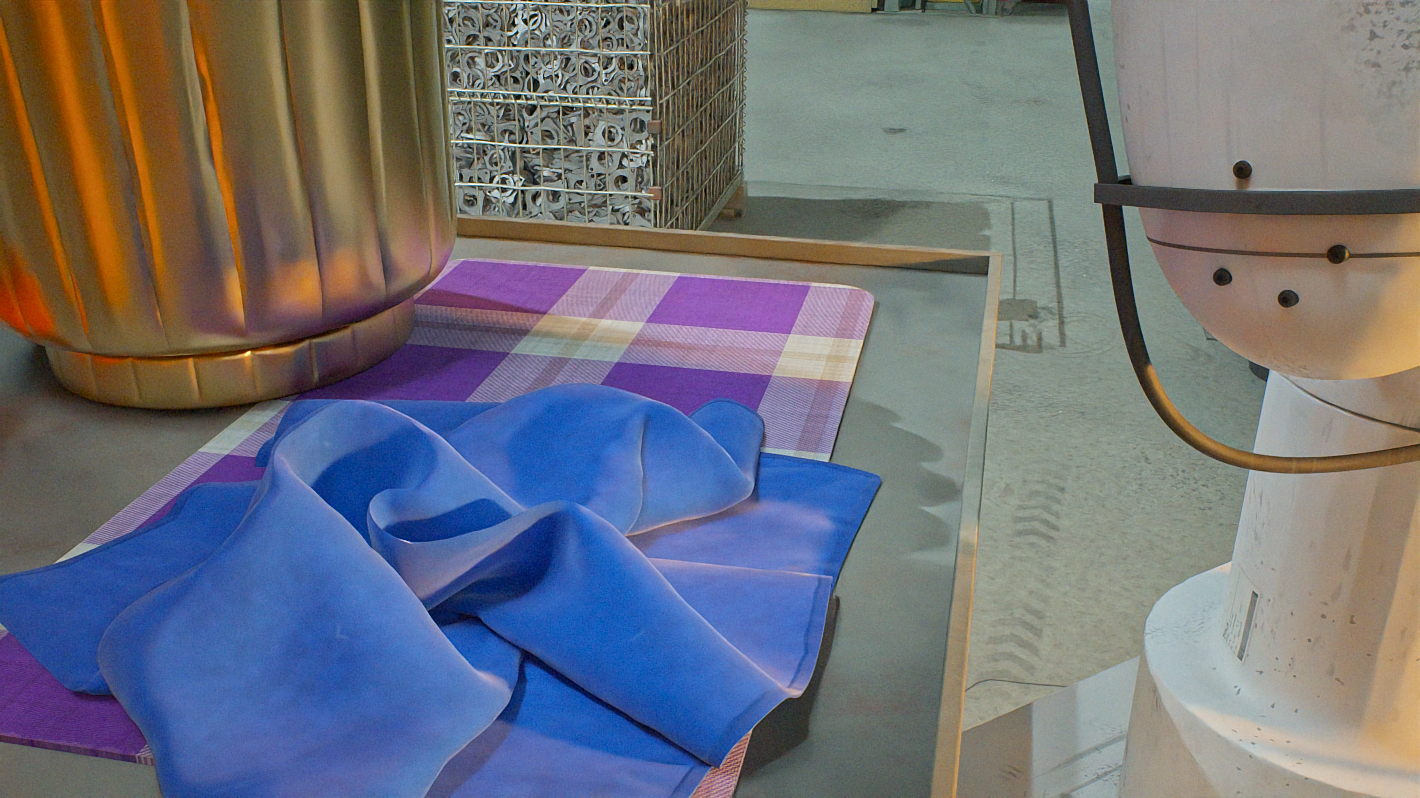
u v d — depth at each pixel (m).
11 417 0.486
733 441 0.437
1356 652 0.365
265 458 0.438
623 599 0.322
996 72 5.798
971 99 5.261
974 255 0.635
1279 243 0.251
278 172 0.443
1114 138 4.650
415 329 0.563
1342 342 0.257
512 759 0.307
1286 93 0.239
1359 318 0.252
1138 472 2.314
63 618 0.355
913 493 0.435
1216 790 0.385
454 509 0.341
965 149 4.492
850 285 0.623
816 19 7.222
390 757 0.291
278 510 0.319
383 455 0.352
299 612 0.315
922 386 0.515
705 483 0.404
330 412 0.350
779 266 0.649
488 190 2.881
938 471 0.449
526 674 0.337
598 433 0.406
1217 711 0.388
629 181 2.778
